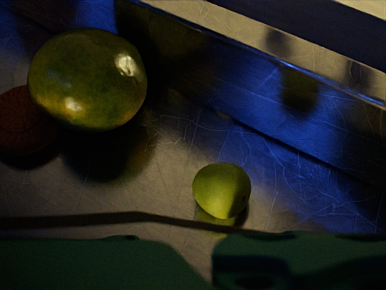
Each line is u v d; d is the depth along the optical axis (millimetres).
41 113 248
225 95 246
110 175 238
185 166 241
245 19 224
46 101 219
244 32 218
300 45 212
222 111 259
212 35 219
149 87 276
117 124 234
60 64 218
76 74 216
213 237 215
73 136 254
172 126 257
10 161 243
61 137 253
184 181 235
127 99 229
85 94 217
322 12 246
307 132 229
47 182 235
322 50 210
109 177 237
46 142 244
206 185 209
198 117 261
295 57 207
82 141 251
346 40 250
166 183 234
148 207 226
